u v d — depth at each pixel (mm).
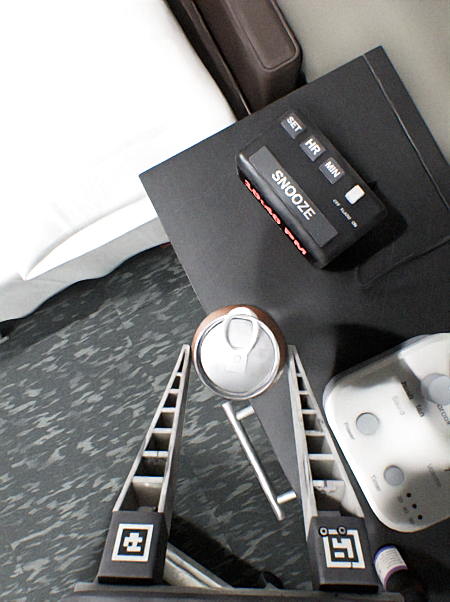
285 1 597
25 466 1278
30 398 1283
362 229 365
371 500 356
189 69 693
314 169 369
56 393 1275
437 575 402
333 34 510
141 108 687
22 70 678
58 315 1282
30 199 722
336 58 533
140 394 1250
